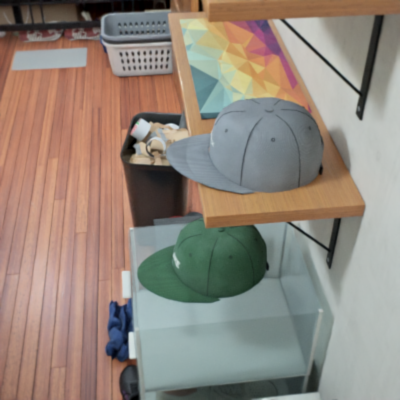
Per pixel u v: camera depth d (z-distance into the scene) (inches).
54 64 159.15
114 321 90.36
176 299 44.90
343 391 44.61
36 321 93.68
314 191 38.20
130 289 47.49
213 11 27.99
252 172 37.34
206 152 39.78
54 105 143.25
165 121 105.05
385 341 35.76
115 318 91.03
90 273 101.53
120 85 150.78
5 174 122.46
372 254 36.85
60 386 84.87
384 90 33.30
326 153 41.40
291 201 37.43
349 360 42.71
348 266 41.47
